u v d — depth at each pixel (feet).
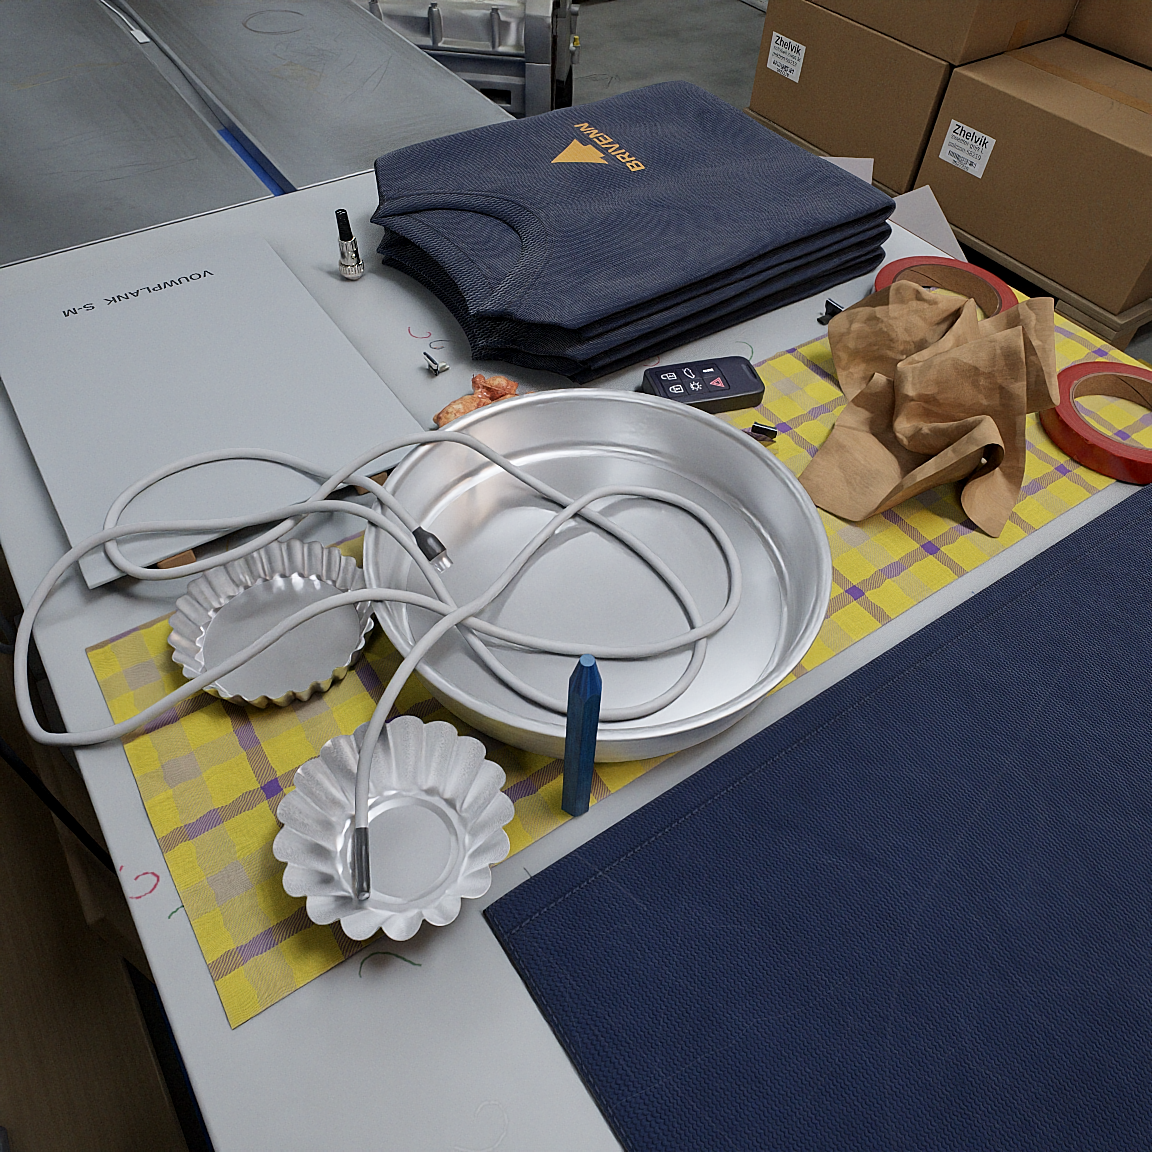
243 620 1.562
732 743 1.447
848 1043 1.152
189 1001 1.173
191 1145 3.269
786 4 7.303
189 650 1.503
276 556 1.622
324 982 1.193
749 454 1.706
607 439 1.860
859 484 1.805
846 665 1.553
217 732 1.427
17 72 3.334
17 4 3.773
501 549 1.683
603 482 1.809
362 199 2.544
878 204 2.230
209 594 1.565
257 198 2.789
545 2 4.934
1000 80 6.220
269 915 1.245
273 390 1.908
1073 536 1.744
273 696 1.464
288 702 1.440
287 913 1.247
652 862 1.297
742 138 2.512
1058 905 1.277
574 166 2.323
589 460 1.850
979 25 6.202
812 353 2.133
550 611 1.592
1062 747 1.445
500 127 2.443
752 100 8.026
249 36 3.629
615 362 2.052
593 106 2.545
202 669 1.497
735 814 1.350
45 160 2.903
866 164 6.855
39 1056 2.716
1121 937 1.251
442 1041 1.152
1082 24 6.705
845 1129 1.090
